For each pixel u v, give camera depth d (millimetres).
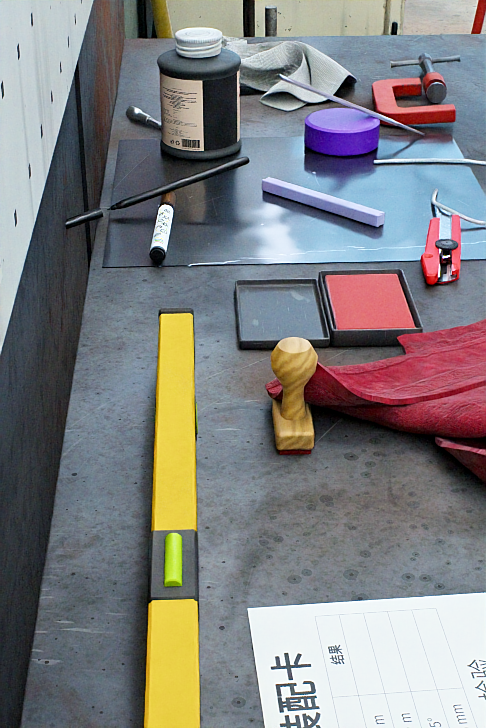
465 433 824
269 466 830
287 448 836
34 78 817
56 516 782
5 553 788
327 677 656
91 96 1547
